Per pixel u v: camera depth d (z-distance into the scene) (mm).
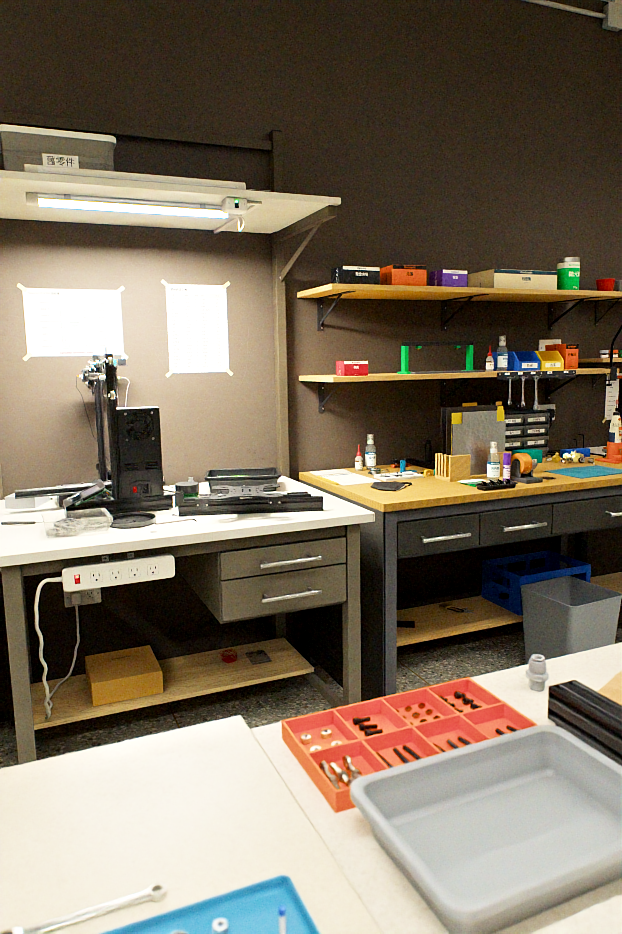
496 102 2708
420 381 2743
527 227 2844
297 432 2566
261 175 2384
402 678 2548
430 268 2692
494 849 577
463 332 2791
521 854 571
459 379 2814
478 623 2618
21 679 1598
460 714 763
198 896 512
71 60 2108
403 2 2502
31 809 616
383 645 2056
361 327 2610
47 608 2299
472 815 621
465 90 2648
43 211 2003
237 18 2283
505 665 2640
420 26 2540
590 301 3026
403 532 2039
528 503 2223
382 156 2550
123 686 2061
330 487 2320
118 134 2159
